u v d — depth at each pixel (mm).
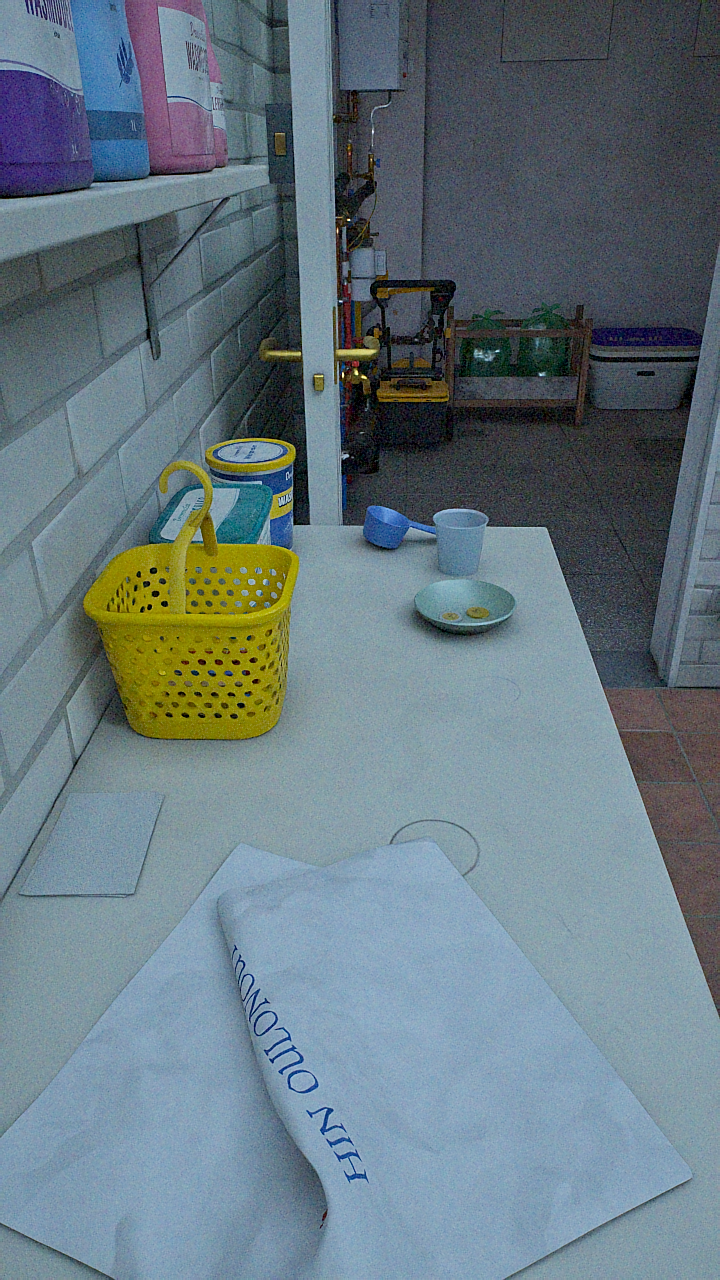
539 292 5015
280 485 1072
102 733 789
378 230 4583
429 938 572
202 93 729
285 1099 437
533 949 572
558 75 4522
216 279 1280
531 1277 409
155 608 845
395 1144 444
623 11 4386
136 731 783
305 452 2169
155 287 979
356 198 3183
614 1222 429
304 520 2254
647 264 4920
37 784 684
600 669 2523
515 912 600
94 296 798
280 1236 405
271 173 1061
